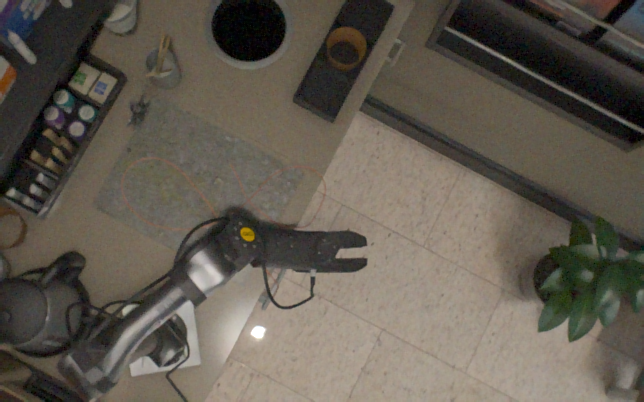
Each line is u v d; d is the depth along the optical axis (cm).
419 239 259.6
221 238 118.7
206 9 171.0
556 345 257.2
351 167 261.9
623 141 170.0
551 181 241.5
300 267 127.4
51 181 158.5
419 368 252.7
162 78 160.0
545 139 213.1
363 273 256.4
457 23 172.6
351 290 255.2
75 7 117.3
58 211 161.5
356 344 252.5
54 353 154.9
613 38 138.3
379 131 264.7
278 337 251.0
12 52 115.5
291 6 172.6
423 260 258.6
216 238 118.1
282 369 249.5
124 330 108.5
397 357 252.7
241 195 164.7
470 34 174.4
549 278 222.0
